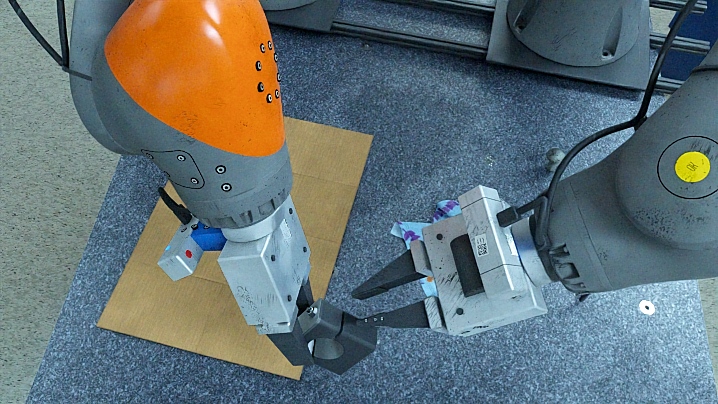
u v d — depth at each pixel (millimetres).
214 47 420
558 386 816
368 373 822
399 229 932
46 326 1750
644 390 814
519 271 475
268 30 480
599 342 847
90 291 877
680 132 418
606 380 821
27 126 2111
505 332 853
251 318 567
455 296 544
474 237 489
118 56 431
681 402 807
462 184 976
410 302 874
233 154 469
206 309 861
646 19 1134
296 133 1020
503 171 990
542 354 838
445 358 833
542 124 1040
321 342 659
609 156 500
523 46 1096
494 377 821
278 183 513
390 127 1033
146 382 812
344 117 1043
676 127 421
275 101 486
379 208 952
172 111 435
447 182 978
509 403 804
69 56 473
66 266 1845
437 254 563
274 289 542
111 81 440
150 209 947
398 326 579
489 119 1044
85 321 854
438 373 823
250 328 848
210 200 493
